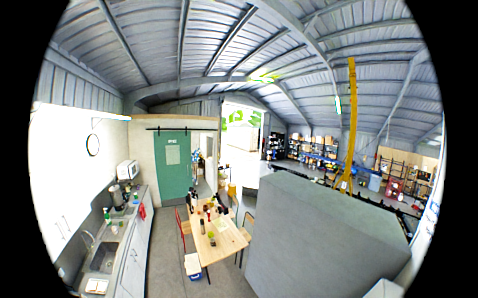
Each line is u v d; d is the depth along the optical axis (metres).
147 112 4.083
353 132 1.104
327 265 0.374
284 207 0.748
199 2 0.720
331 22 0.888
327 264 0.376
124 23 0.463
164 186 2.608
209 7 0.833
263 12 1.012
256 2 0.638
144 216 1.417
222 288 1.065
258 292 0.946
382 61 0.975
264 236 0.932
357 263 0.221
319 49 1.584
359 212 0.379
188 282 1.048
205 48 1.739
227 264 1.491
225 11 0.952
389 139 2.758
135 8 0.406
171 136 2.580
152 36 0.910
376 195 2.531
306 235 0.556
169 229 1.985
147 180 2.345
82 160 0.505
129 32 0.613
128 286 0.397
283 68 3.323
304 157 8.486
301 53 2.251
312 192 0.711
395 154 2.321
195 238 1.292
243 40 1.717
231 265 1.478
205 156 4.731
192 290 0.945
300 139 8.843
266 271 0.863
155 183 2.488
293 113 7.652
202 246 1.188
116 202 0.974
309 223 0.551
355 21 0.604
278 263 0.738
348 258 0.277
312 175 5.843
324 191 0.703
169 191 2.704
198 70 2.648
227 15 1.044
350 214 0.395
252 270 1.093
